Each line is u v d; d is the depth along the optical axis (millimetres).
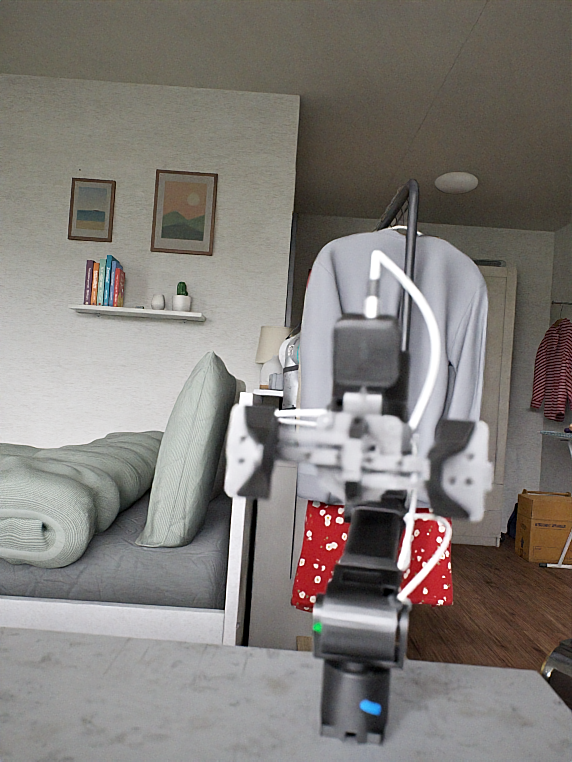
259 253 3298
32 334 3277
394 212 1896
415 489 433
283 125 3312
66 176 3294
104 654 734
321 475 459
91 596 1618
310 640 2225
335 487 455
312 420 1650
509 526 5230
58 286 3283
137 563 1627
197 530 1878
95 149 3298
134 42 2918
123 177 3297
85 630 1582
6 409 3269
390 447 450
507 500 5401
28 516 1549
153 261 3291
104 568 1621
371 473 452
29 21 2807
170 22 2740
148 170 3299
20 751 531
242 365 3287
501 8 2490
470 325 1737
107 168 3297
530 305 5434
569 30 2601
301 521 2320
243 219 3300
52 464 1749
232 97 3311
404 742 587
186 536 1709
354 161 4169
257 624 2311
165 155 3302
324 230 5425
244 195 3303
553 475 5152
